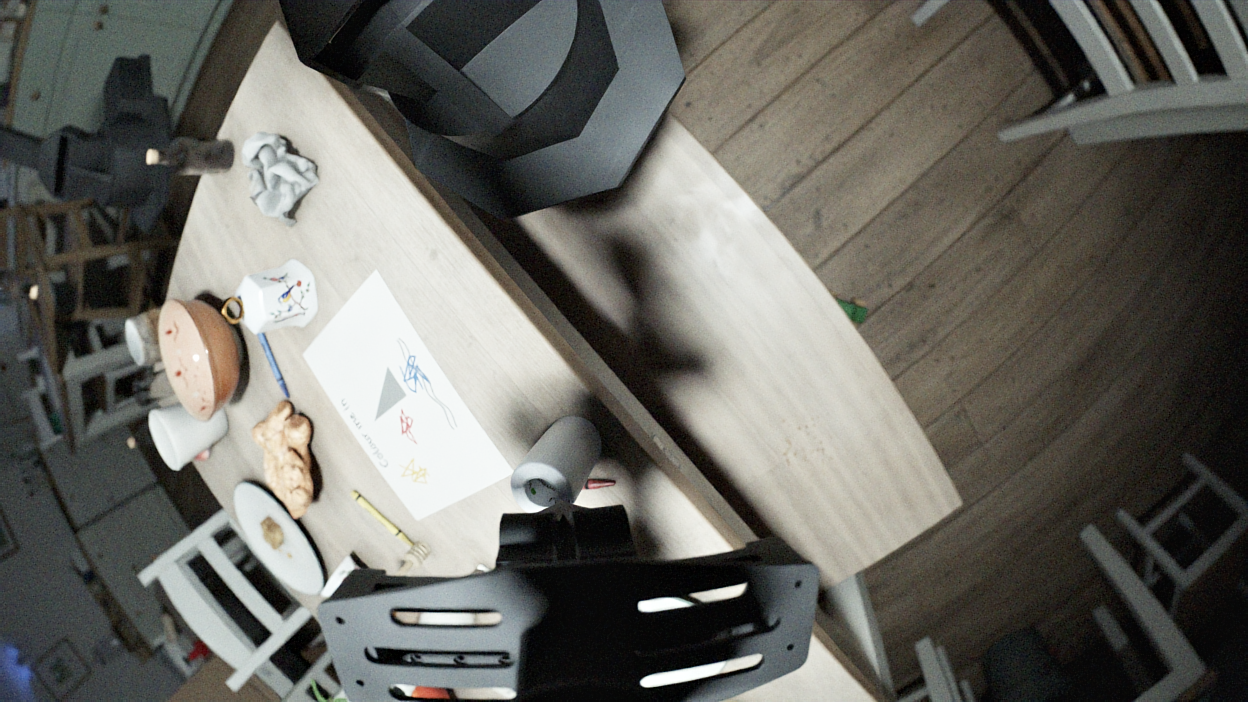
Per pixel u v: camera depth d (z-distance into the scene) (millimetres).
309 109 327
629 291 602
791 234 929
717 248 555
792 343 563
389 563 466
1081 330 748
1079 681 952
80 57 682
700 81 883
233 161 369
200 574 1473
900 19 703
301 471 402
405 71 179
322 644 1337
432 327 351
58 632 1256
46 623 1206
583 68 212
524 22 190
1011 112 680
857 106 803
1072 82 583
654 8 233
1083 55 541
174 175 1443
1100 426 775
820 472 600
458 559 426
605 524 150
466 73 205
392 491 423
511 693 488
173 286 462
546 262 621
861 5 721
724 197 535
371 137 320
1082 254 701
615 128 264
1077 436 810
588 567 108
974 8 626
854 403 560
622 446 336
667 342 608
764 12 793
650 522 350
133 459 2334
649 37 240
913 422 541
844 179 861
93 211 1334
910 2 679
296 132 337
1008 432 882
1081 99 587
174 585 690
